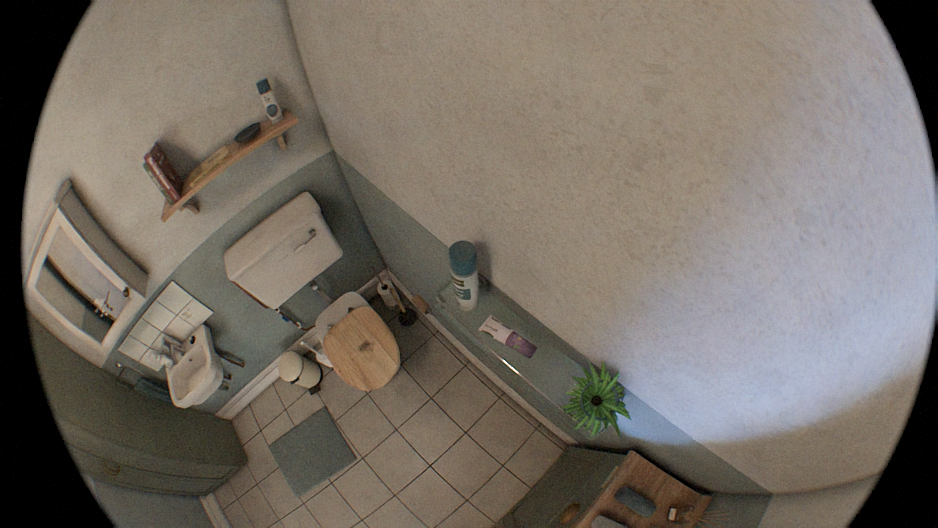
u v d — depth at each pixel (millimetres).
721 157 161
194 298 783
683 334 297
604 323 422
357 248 1544
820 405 120
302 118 875
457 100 354
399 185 719
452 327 1427
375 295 1908
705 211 198
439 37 293
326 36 491
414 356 1648
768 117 110
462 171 459
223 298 935
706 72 131
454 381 1554
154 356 612
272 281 959
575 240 362
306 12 480
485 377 1571
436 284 1080
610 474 632
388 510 1031
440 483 1164
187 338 792
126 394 385
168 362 664
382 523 970
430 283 1149
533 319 616
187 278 730
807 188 105
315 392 1412
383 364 1188
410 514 1028
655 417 467
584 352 534
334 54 521
